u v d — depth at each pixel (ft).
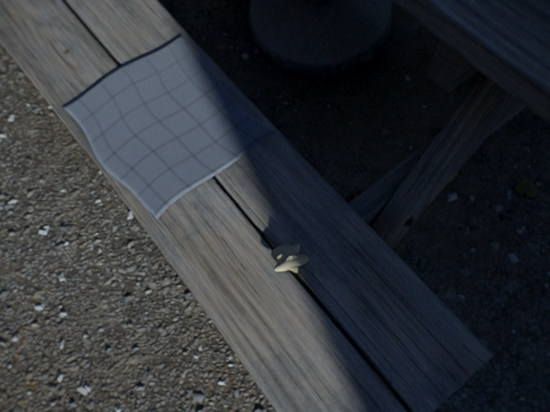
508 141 4.359
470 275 3.920
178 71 3.064
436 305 2.433
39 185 4.430
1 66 4.954
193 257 2.593
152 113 2.956
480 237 4.036
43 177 4.451
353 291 2.479
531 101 1.716
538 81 1.656
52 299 4.022
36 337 3.913
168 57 3.108
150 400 3.685
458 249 4.005
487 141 4.370
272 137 2.853
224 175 2.773
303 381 2.328
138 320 3.916
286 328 2.425
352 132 4.481
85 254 4.155
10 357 3.867
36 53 3.167
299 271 2.533
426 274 3.939
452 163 2.534
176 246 2.622
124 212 4.287
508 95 2.247
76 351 3.853
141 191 2.755
